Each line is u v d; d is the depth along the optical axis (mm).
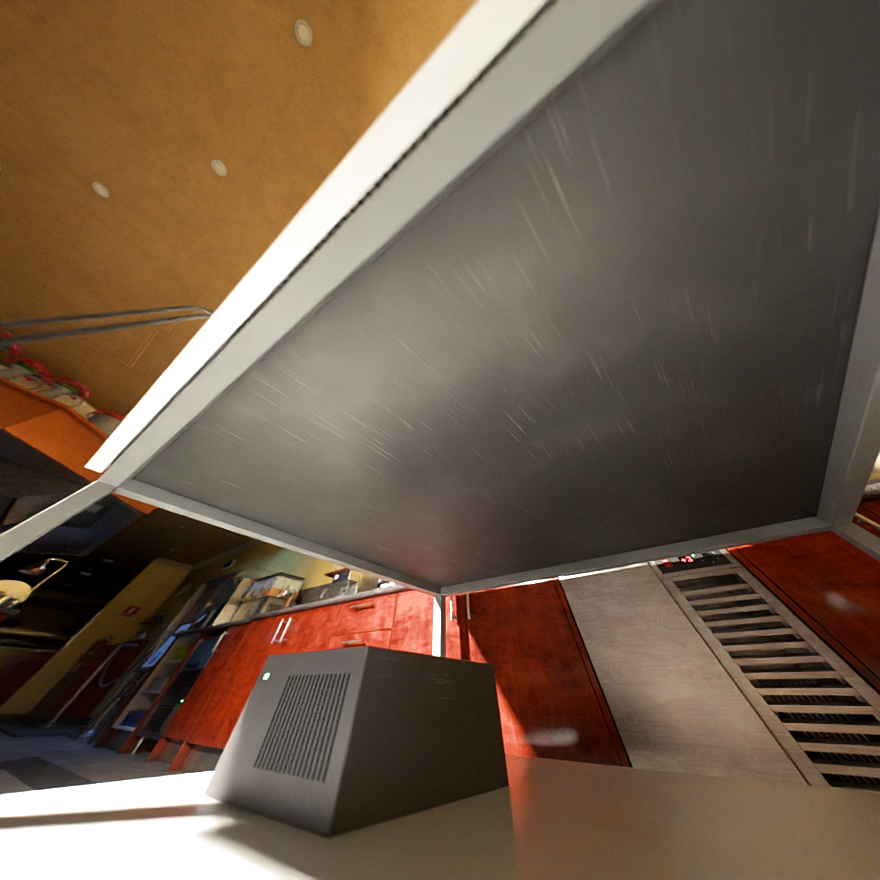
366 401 468
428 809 345
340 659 421
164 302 2105
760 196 274
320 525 806
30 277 1993
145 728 1985
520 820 318
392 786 331
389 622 1417
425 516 758
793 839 284
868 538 651
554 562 994
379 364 416
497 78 204
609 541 860
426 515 754
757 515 731
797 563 783
